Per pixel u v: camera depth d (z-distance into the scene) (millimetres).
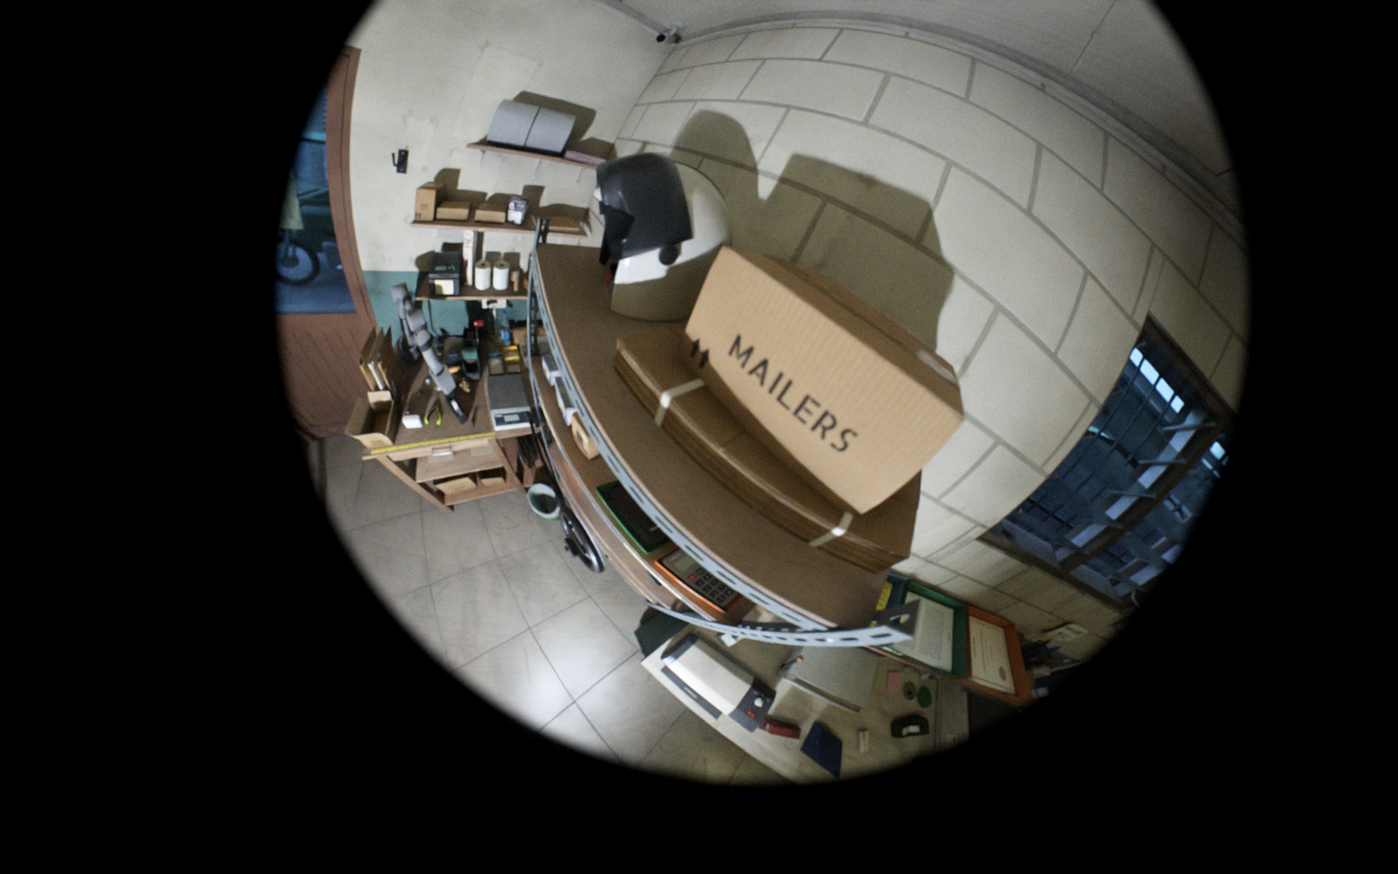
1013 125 259
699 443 214
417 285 346
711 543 136
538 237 402
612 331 331
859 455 169
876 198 460
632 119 977
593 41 538
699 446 212
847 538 145
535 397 504
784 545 154
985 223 343
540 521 621
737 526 163
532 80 457
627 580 580
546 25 303
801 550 151
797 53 527
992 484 282
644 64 843
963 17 190
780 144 564
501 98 387
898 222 441
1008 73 218
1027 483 222
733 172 635
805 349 202
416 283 338
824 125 506
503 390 671
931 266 410
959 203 371
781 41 552
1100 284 167
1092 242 176
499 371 756
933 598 229
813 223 531
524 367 917
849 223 491
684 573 228
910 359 198
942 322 399
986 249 347
